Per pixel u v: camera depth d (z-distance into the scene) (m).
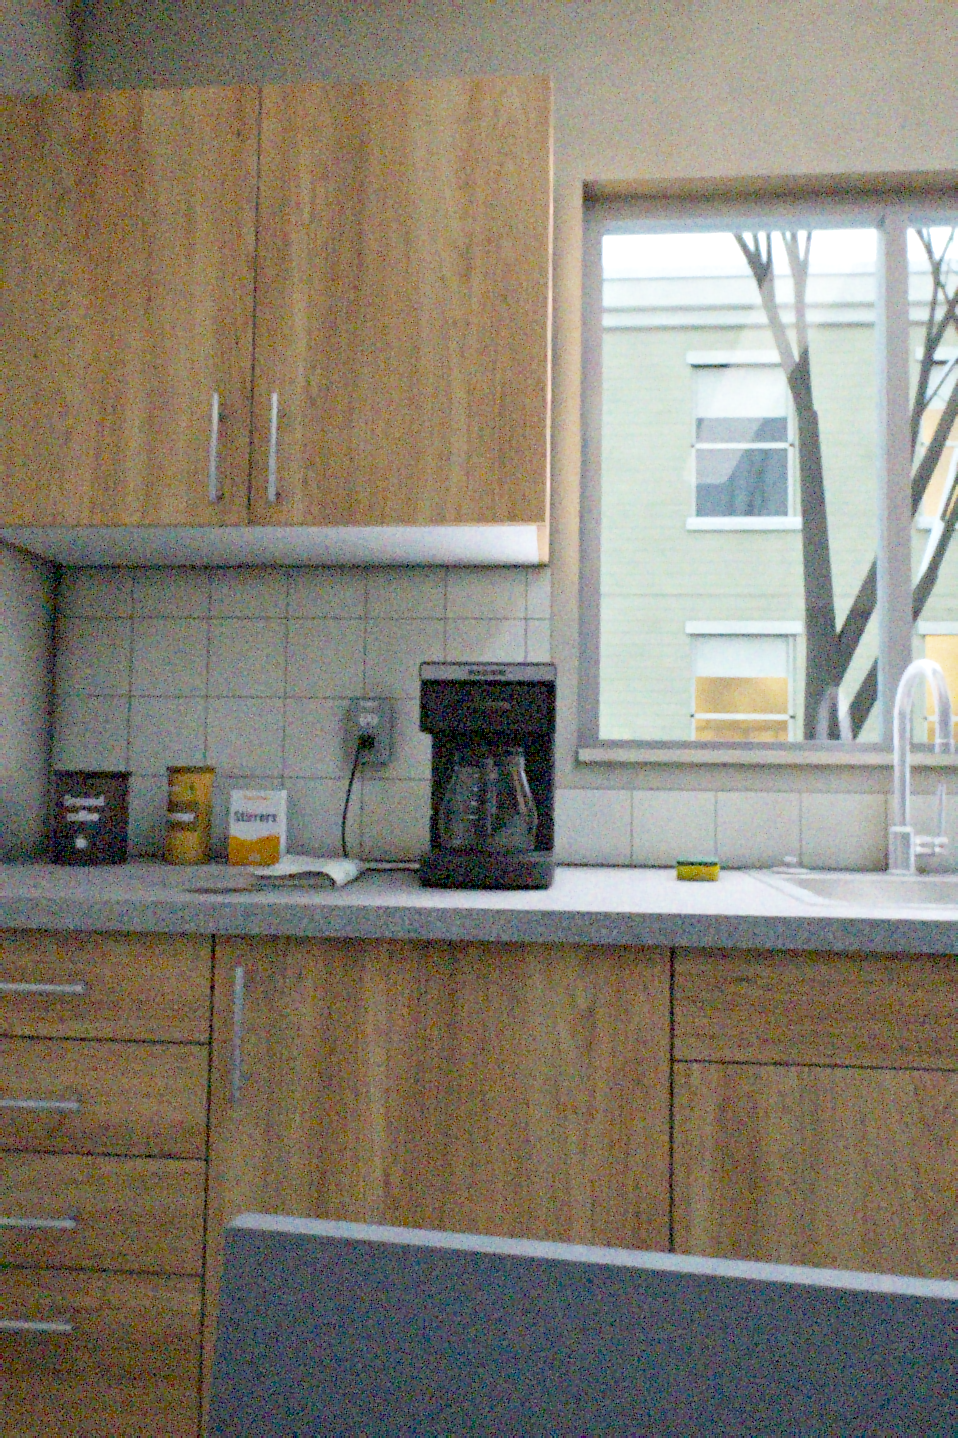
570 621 1.867
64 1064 1.297
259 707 1.898
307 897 1.305
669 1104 1.239
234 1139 1.275
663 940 1.211
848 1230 1.214
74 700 1.925
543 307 1.573
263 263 1.611
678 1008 1.244
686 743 1.902
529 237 1.581
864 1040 1.225
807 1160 1.222
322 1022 1.275
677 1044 1.241
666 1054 1.242
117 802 1.719
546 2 1.939
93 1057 1.295
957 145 1.864
